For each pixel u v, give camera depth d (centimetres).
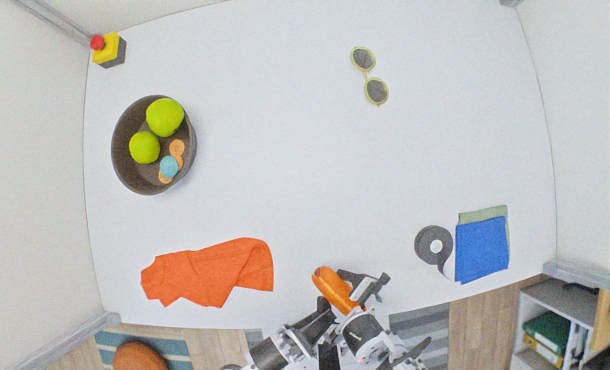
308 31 51.1
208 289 47.9
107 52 45.6
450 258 49.6
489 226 48.3
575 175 43.4
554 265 46.8
